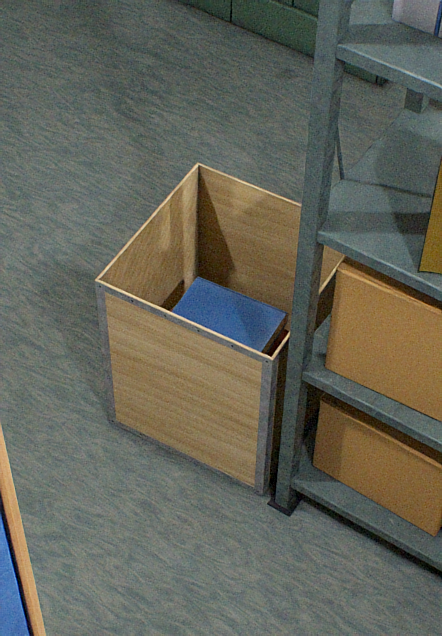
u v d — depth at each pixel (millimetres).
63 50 3753
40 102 3601
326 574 2665
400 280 2041
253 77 3701
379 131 3566
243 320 2677
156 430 2816
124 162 3453
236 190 2734
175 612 2599
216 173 2728
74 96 3622
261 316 2686
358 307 2196
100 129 3536
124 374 2715
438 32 1786
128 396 2772
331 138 1933
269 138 3533
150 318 2511
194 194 2786
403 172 2170
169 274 2847
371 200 2124
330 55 1798
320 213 2048
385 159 2190
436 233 1952
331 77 1825
